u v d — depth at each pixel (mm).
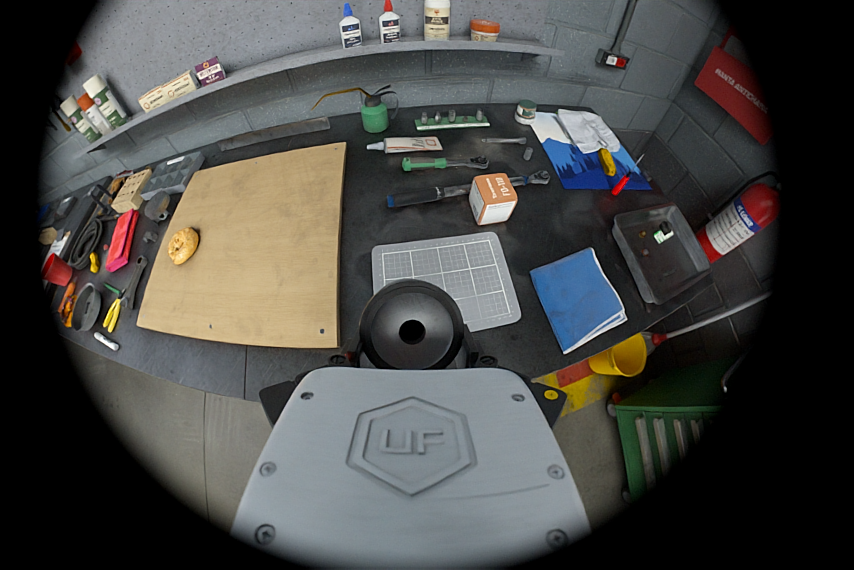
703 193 633
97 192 590
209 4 360
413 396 77
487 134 640
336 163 563
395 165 575
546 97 740
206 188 541
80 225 487
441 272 412
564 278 385
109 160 611
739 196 408
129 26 301
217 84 441
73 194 613
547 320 349
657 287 347
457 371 92
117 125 431
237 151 655
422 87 691
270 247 432
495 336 344
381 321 143
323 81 632
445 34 471
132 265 412
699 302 630
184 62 450
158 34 359
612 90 704
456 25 525
